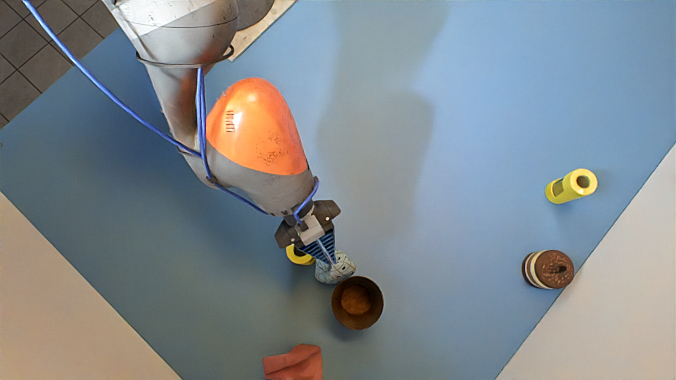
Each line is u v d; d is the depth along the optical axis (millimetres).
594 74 1027
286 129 532
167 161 972
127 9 417
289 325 896
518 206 955
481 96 1013
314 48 1037
